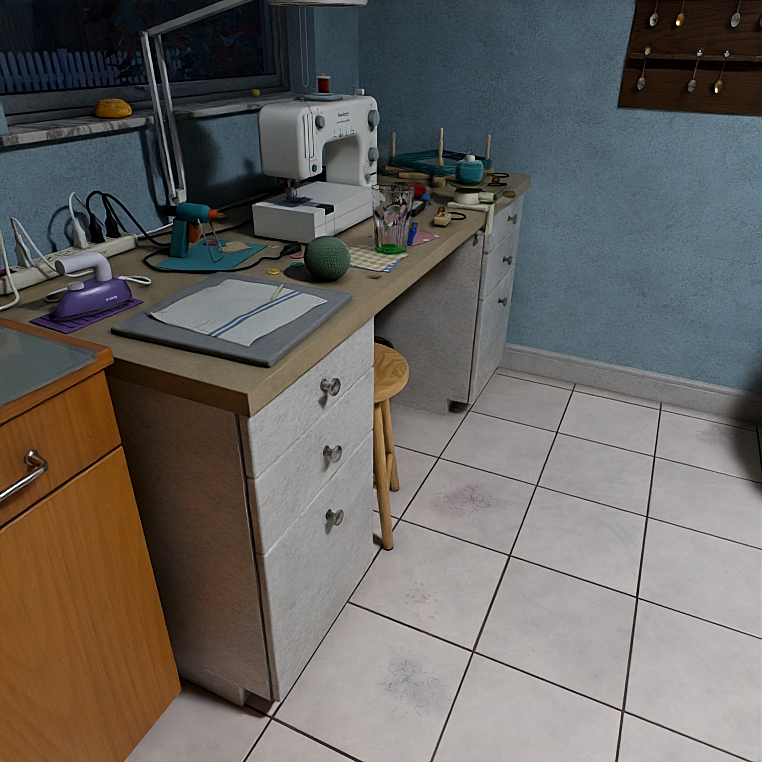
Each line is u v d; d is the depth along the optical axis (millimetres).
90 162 1270
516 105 2015
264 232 1354
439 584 1478
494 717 1190
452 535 1624
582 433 2052
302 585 1101
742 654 1321
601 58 1855
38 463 722
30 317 975
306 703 1210
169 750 1127
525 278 2266
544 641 1342
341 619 1385
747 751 1140
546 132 2013
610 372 2274
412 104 2158
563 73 1916
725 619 1400
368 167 1521
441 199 1723
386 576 1497
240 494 895
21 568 759
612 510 1718
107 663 944
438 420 2109
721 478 1851
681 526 1669
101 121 1272
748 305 1987
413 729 1168
